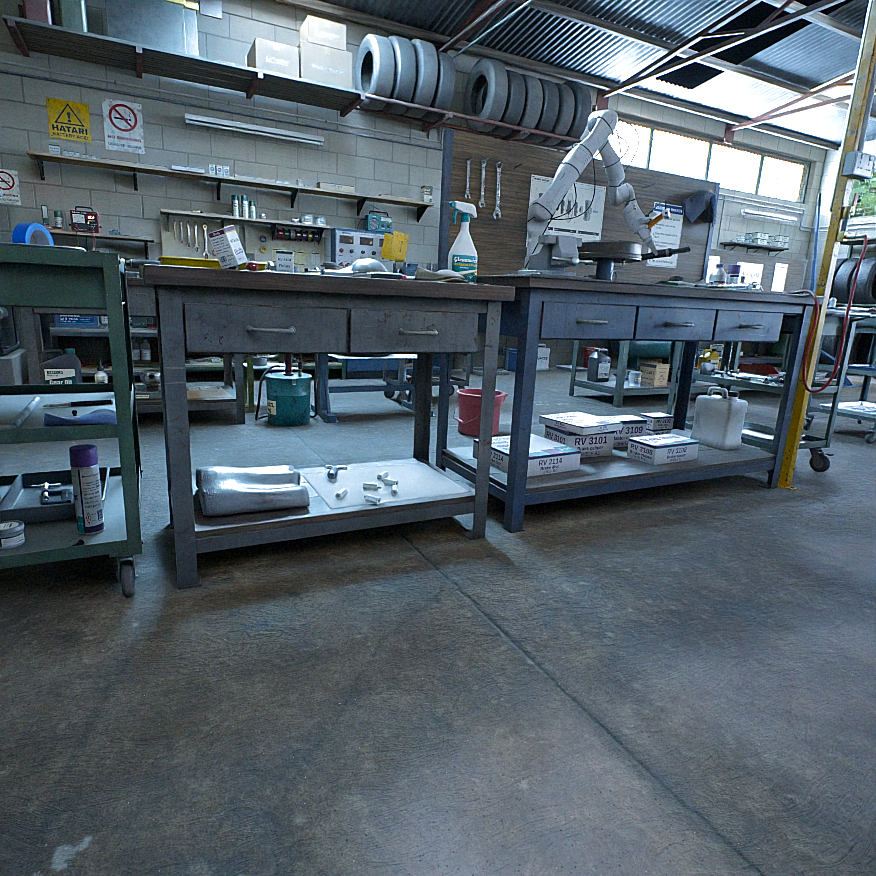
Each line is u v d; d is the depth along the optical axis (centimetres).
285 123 545.5
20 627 136.4
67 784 94.3
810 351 259.0
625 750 107.0
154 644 132.2
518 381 194.9
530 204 239.2
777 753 107.9
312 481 202.3
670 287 209.3
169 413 145.2
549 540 200.7
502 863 84.3
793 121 800.4
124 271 188.3
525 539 200.6
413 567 175.9
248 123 531.4
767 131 808.6
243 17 510.6
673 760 105.1
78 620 140.3
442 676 125.6
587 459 248.2
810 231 921.0
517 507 204.0
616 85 679.7
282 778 97.3
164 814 89.7
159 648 130.8
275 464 274.7
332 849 85.3
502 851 86.2
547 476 221.0
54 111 466.6
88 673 121.4
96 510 154.3
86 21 431.3
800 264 638.0
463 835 88.5
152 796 92.8
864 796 99.1
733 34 541.4
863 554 201.0
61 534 153.6
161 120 500.9
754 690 125.7
